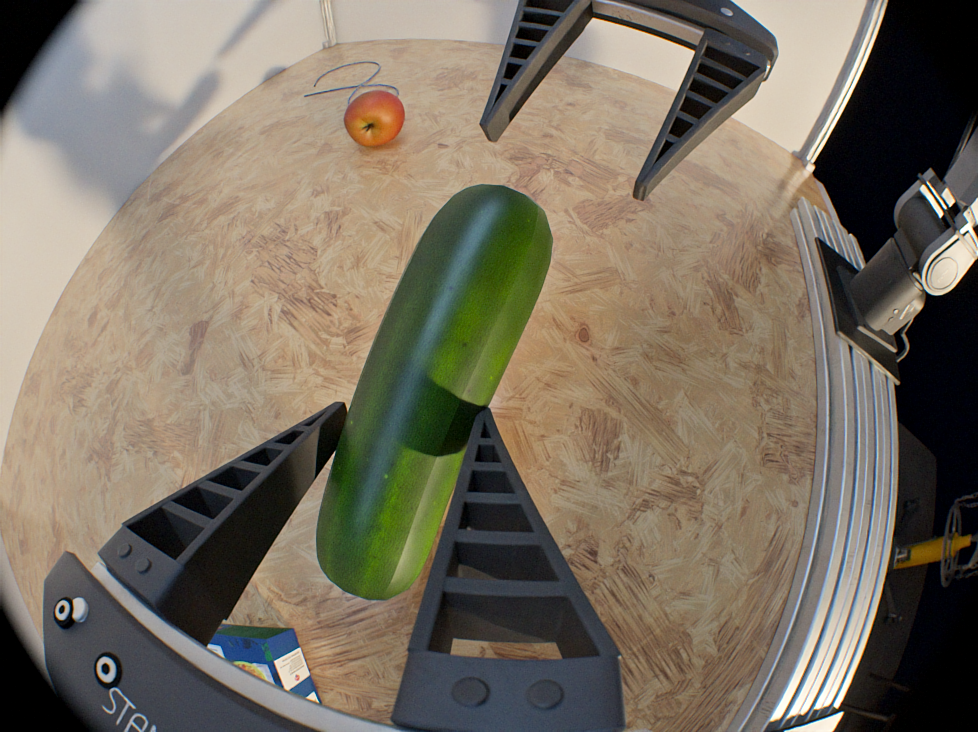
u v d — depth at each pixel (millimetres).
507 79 107
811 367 250
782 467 212
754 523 195
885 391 197
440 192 317
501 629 53
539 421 228
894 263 162
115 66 173
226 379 233
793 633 137
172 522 58
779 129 438
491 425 106
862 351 209
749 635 156
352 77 475
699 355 251
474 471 85
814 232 284
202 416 219
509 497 74
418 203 310
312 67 534
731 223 324
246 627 150
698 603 173
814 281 278
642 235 302
